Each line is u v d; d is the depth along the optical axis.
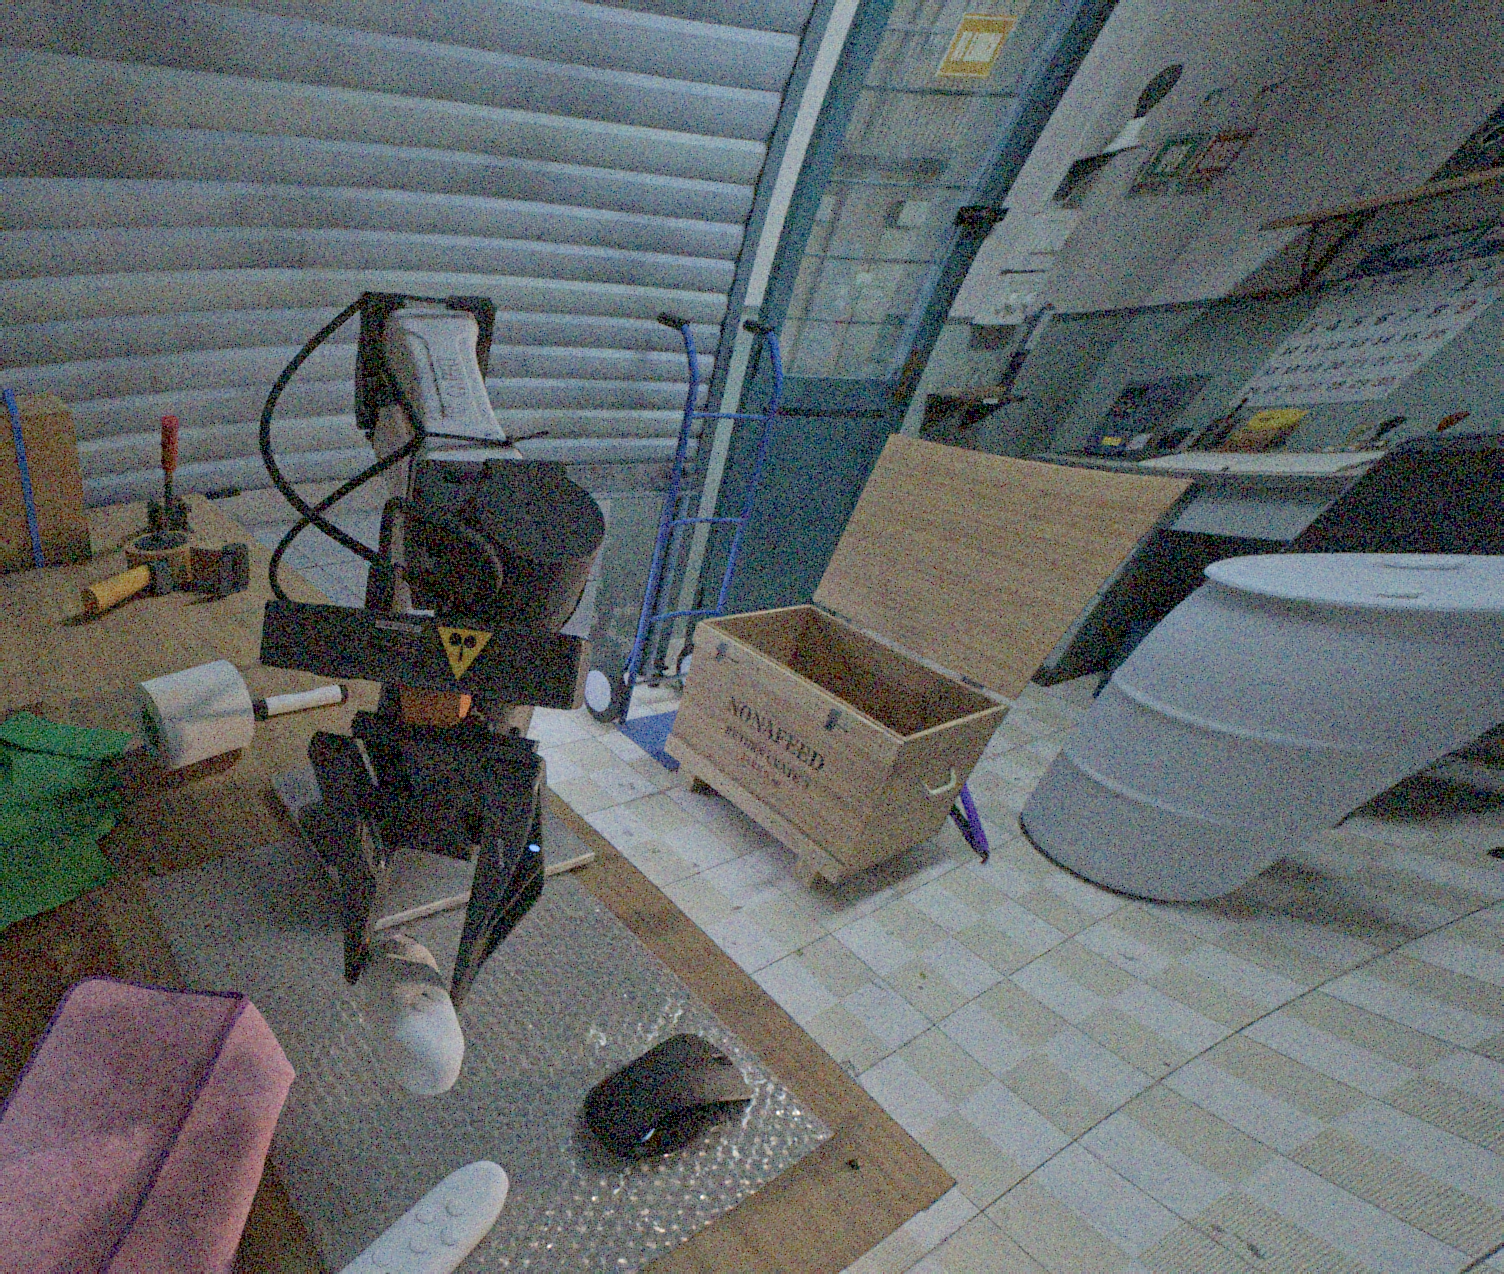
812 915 1.726
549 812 0.651
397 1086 0.463
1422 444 1.743
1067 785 1.818
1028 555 1.550
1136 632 2.514
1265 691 1.465
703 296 1.799
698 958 0.540
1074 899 1.765
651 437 2.014
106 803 0.652
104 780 0.682
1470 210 2.218
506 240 1.545
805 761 1.714
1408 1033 1.457
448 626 0.278
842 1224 0.383
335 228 1.411
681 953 0.544
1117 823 1.713
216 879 0.604
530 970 0.534
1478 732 1.431
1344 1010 1.497
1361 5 2.264
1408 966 1.600
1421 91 2.254
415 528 0.410
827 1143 0.422
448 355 0.471
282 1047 0.485
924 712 1.795
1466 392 2.247
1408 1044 1.436
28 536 1.121
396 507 0.289
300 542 3.696
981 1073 1.368
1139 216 2.374
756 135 1.607
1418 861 1.894
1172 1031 1.442
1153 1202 1.166
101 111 1.154
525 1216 0.398
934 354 2.354
